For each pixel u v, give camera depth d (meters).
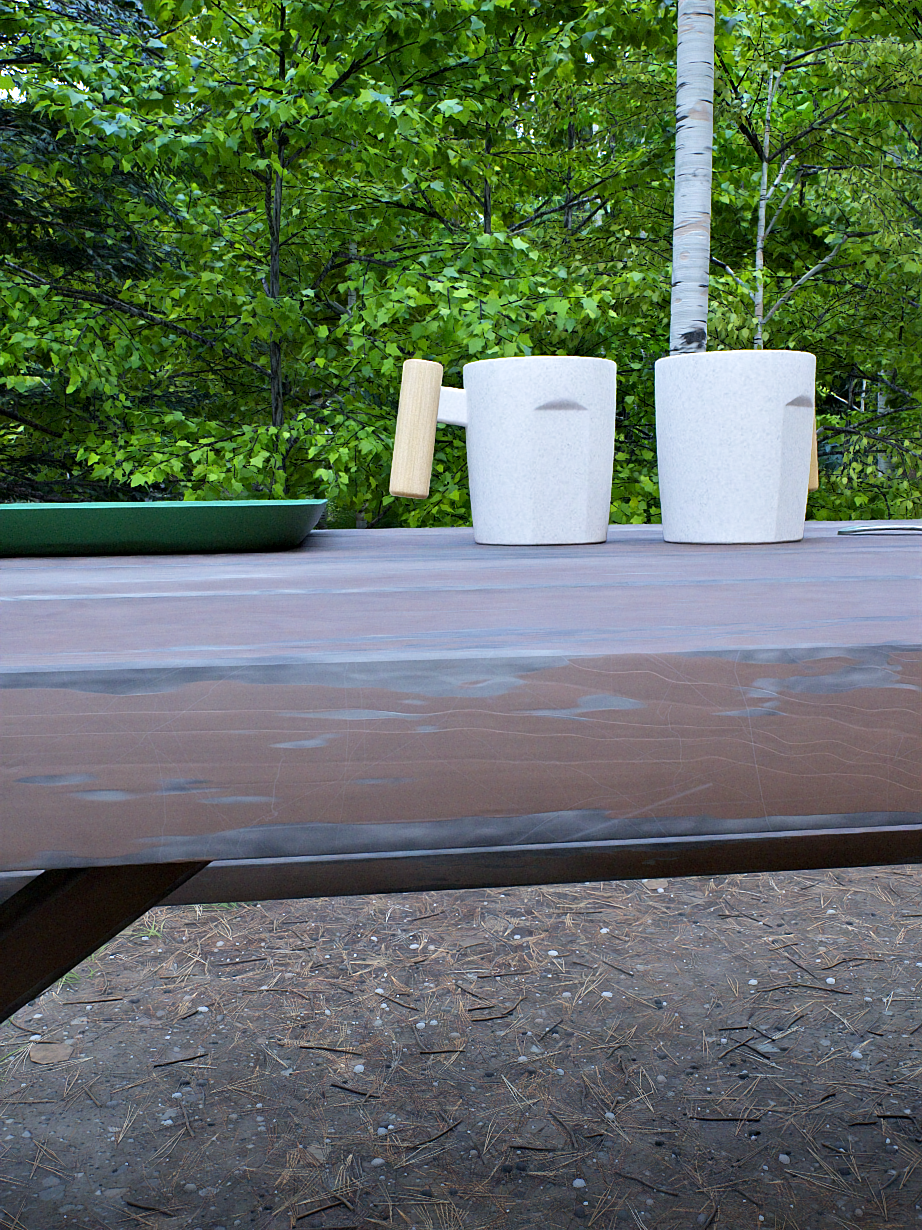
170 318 4.556
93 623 0.269
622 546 0.594
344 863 1.086
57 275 7.555
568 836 0.217
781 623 0.251
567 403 0.600
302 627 0.256
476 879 1.104
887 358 5.479
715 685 0.217
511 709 0.213
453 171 4.103
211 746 0.206
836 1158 1.318
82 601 0.326
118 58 4.073
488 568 0.441
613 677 0.214
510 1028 1.645
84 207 4.985
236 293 3.967
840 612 0.272
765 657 0.218
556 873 1.113
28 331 3.544
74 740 0.203
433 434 0.621
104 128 3.340
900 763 0.223
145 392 6.093
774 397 0.584
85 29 4.318
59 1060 1.568
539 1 4.718
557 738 0.214
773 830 0.222
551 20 4.732
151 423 4.057
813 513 5.281
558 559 0.491
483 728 0.212
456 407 0.626
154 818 0.206
